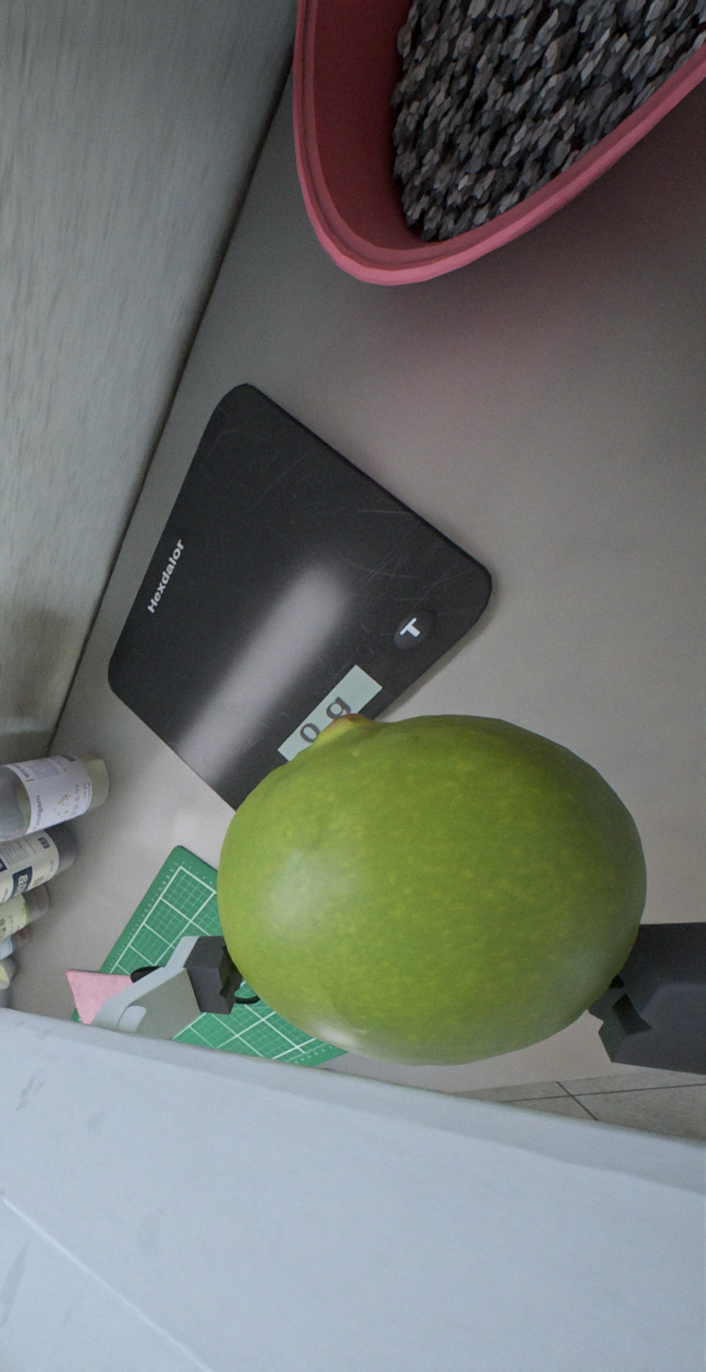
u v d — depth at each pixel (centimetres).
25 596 27.8
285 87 16.7
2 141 13.5
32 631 30.6
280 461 21.0
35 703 37.4
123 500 27.2
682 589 16.5
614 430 15.8
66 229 16.0
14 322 17.1
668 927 5.1
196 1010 9.8
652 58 11.9
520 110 13.1
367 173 14.8
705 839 19.1
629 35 12.1
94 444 23.1
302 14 12.7
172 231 18.3
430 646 20.8
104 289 18.2
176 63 14.7
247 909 6.6
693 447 15.0
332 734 6.0
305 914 5.5
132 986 9.4
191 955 9.4
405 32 13.8
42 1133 6.0
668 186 13.3
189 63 14.9
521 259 15.3
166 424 24.4
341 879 5.1
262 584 24.0
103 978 59.2
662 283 14.0
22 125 13.6
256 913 6.4
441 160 15.2
